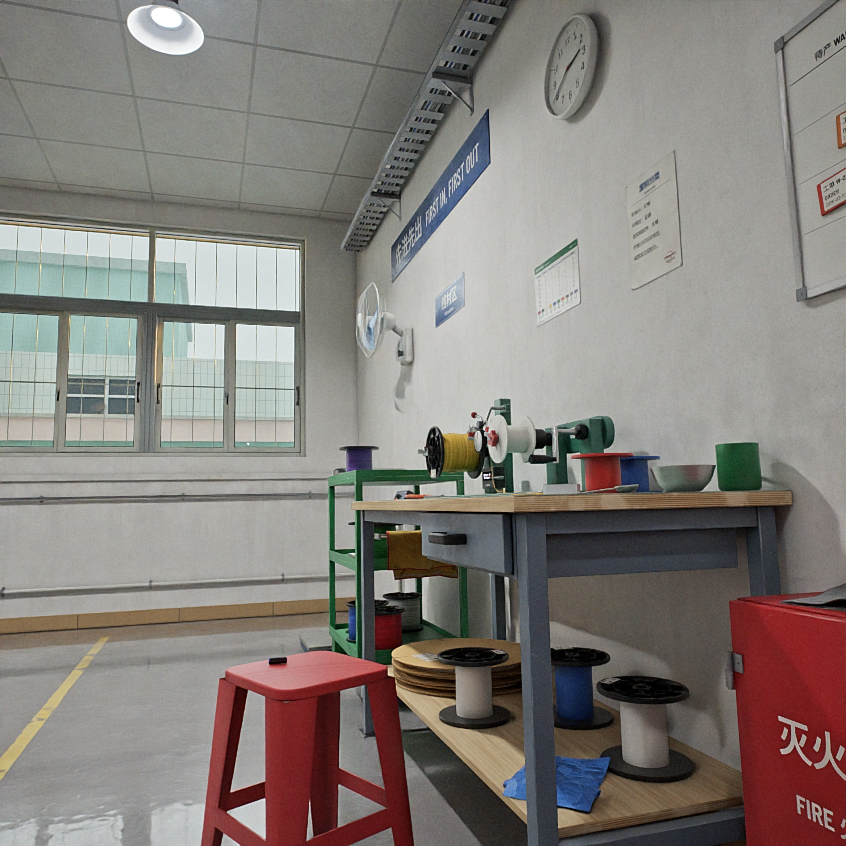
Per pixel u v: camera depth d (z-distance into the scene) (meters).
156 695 2.916
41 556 4.572
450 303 3.284
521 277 2.539
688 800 1.280
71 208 4.890
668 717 1.696
